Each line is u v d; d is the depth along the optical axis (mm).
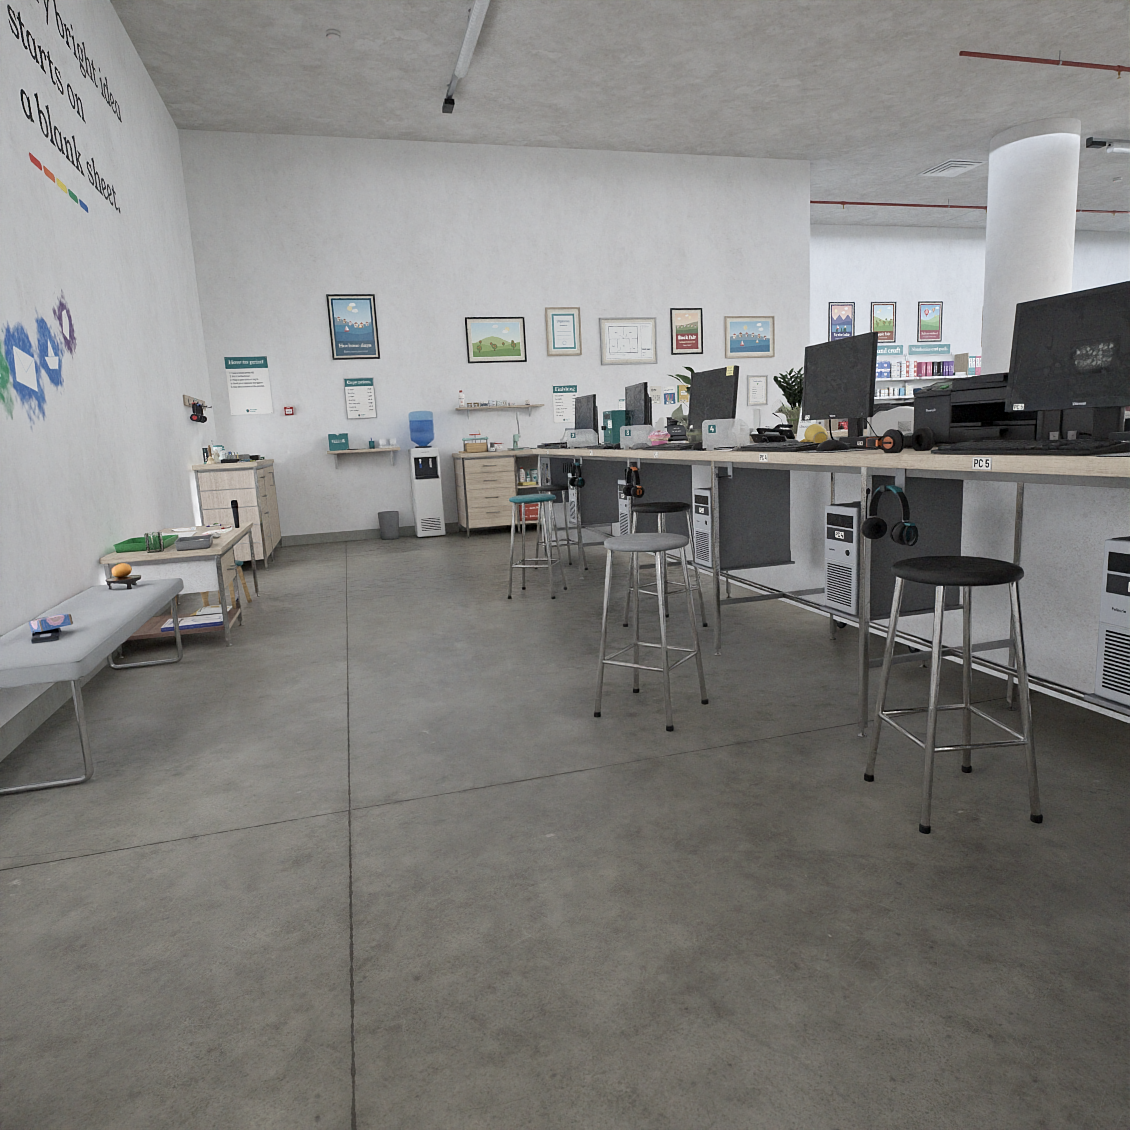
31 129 3633
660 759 2460
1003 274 8930
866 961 1496
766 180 9271
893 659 2541
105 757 2714
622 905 1712
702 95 7395
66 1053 1368
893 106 7892
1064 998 1376
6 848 2108
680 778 2319
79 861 2020
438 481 8397
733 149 8882
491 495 8236
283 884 1864
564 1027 1369
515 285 8647
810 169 9726
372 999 1462
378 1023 1401
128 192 5358
